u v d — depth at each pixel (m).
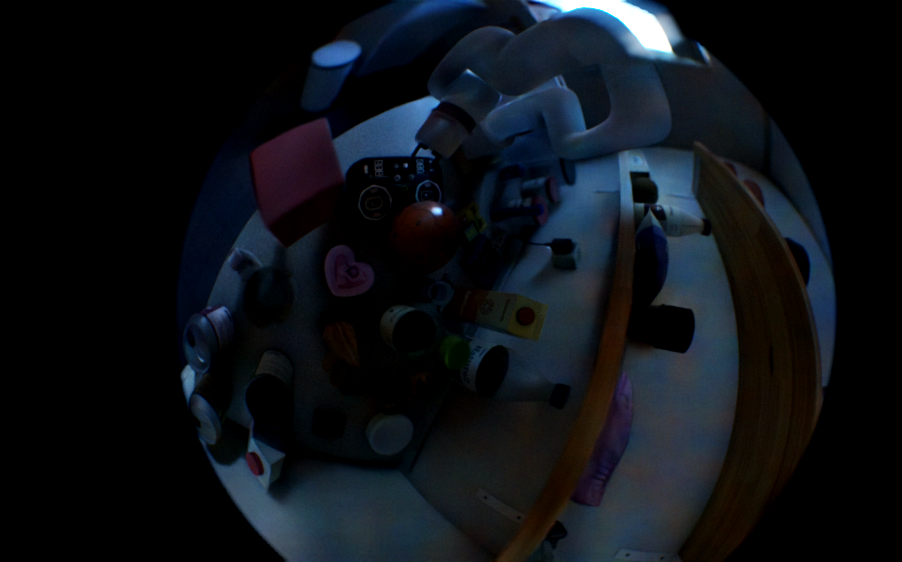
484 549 0.184
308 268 0.190
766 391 0.084
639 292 0.284
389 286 0.319
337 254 0.197
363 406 0.291
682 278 0.330
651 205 0.297
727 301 0.246
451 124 0.196
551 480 0.108
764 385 0.093
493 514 0.243
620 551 0.112
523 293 0.510
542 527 0.086
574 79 0.565
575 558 0.136
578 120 0.233
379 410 0.321
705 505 0.088
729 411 0.159
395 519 0.179
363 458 0.278
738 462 0.080
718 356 0.219
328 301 0.228
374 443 0.281
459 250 0.445
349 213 0.208
